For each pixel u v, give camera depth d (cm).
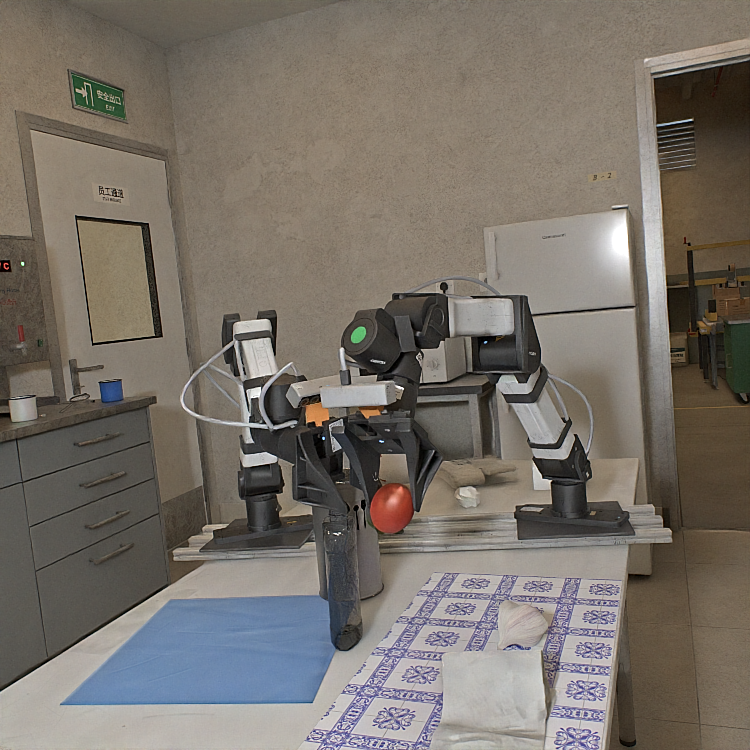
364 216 381.9
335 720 81.7
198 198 415.6
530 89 345.3
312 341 401.1
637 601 275.5
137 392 373.6
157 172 398.7
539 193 349.5
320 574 116.9
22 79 316.6
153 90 399.8
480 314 110.1
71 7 346.1
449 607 108.6
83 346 340.7
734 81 934.1
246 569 134.1
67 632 249.2
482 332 110.7
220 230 413.0
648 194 332.1
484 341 120.7
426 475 95.1
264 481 141.9
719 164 951.2
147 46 397.1
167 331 399.0
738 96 934.5
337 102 379.6
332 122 381.9
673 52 322.3
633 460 187.2
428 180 367.7
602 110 335.3
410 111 366.7
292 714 84.1
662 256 338.0
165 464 391.1
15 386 304.2
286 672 93.9
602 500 155.3
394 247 378.1
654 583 290.3
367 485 95.8
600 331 283.9
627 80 330.1
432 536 141.0
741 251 954.3
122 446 279.3
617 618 100.2
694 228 970.5
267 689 90.0
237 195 406.6
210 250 416.9
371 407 90.2
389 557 133.1
